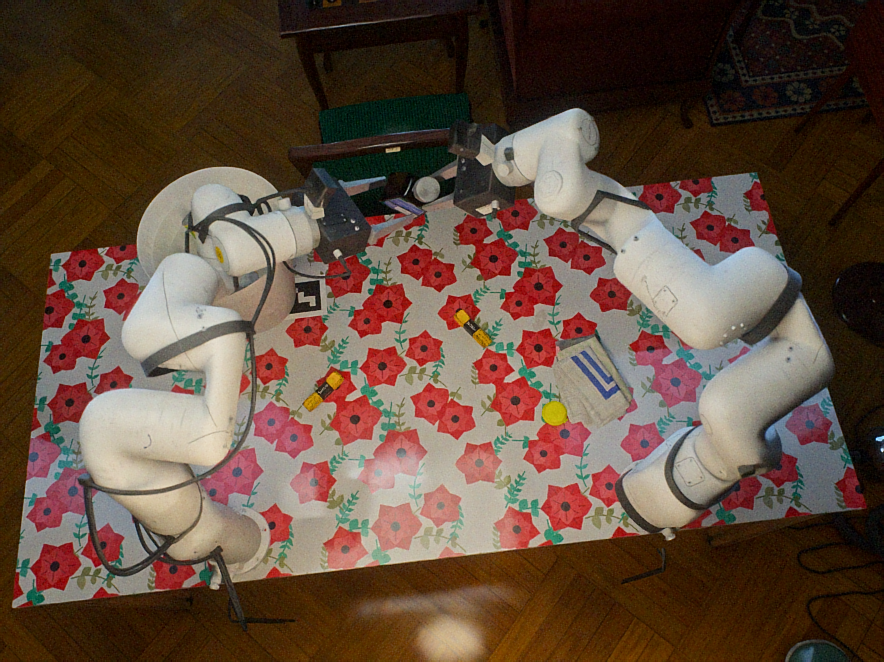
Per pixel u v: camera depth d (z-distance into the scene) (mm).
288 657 2006
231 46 2854
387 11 1960
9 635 2059
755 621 1992
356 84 2756
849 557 2044
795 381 825
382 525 1373
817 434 1404
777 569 2040
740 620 1994
